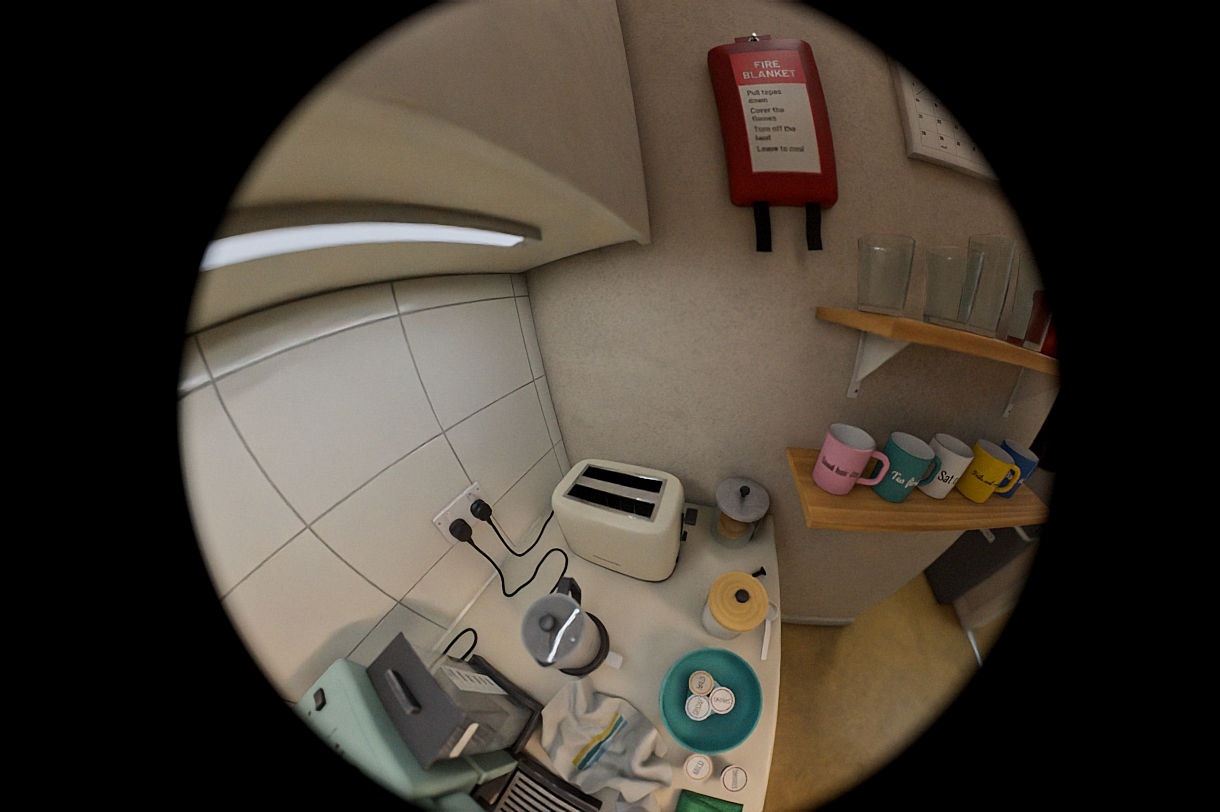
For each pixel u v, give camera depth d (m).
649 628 0.305
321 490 0.143
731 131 0.173
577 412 0.578
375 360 0.210
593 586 0.390
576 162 0.121
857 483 0.266
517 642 0.282
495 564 0.392
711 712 0.162
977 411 0.155
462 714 0.083
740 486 0.432
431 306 0.275
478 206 0.134
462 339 0.338
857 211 0.172
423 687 0.094
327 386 0.154
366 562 0.181
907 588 0.529
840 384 0.299
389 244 0.128
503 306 0.410
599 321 0.437
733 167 0.205
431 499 0.296
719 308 0.339
